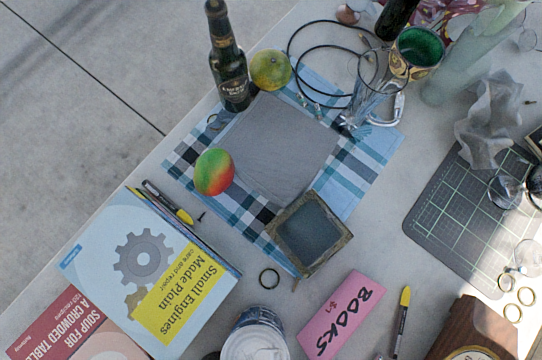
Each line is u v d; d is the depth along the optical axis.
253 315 0.397
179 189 0.498
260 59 0.491
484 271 0.480
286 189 0.499
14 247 1.157
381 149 0.528
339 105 0.547
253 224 0.488
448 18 0.537
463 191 0.513
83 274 0.375
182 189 0.498
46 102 1.318
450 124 0.547
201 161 0.427
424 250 0.488
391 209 0.503
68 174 1.239
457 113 0.553
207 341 0.442
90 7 1.455
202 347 0.440
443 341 0.420
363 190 0.509
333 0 0.608
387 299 0.467
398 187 0.513
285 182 0.502
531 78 0.581
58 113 1.306
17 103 1.312
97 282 0.374
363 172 0.516
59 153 1.261
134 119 1.312
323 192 0.505
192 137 0.521
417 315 0.462
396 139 0.534
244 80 0.442
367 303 0.395
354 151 0.525
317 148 0.519
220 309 0.454
